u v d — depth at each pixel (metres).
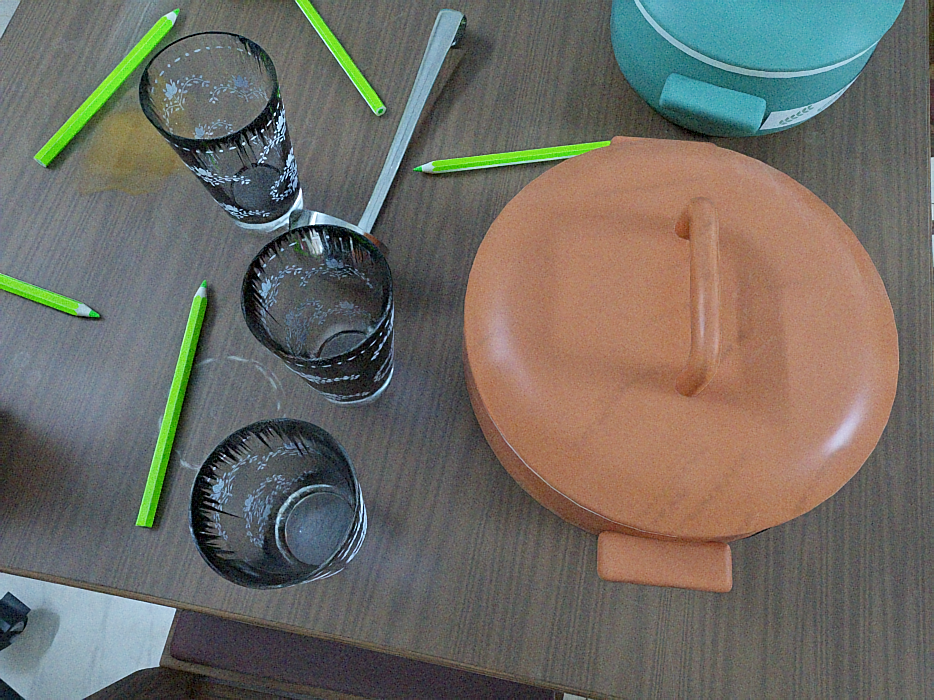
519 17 0.611
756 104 0.487
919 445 0.481
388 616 0.442
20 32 0.602
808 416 0.359
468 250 0.532
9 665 1.125
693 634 0.439
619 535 0.379
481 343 0.383
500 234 0.406
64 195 0.547
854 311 0.380
